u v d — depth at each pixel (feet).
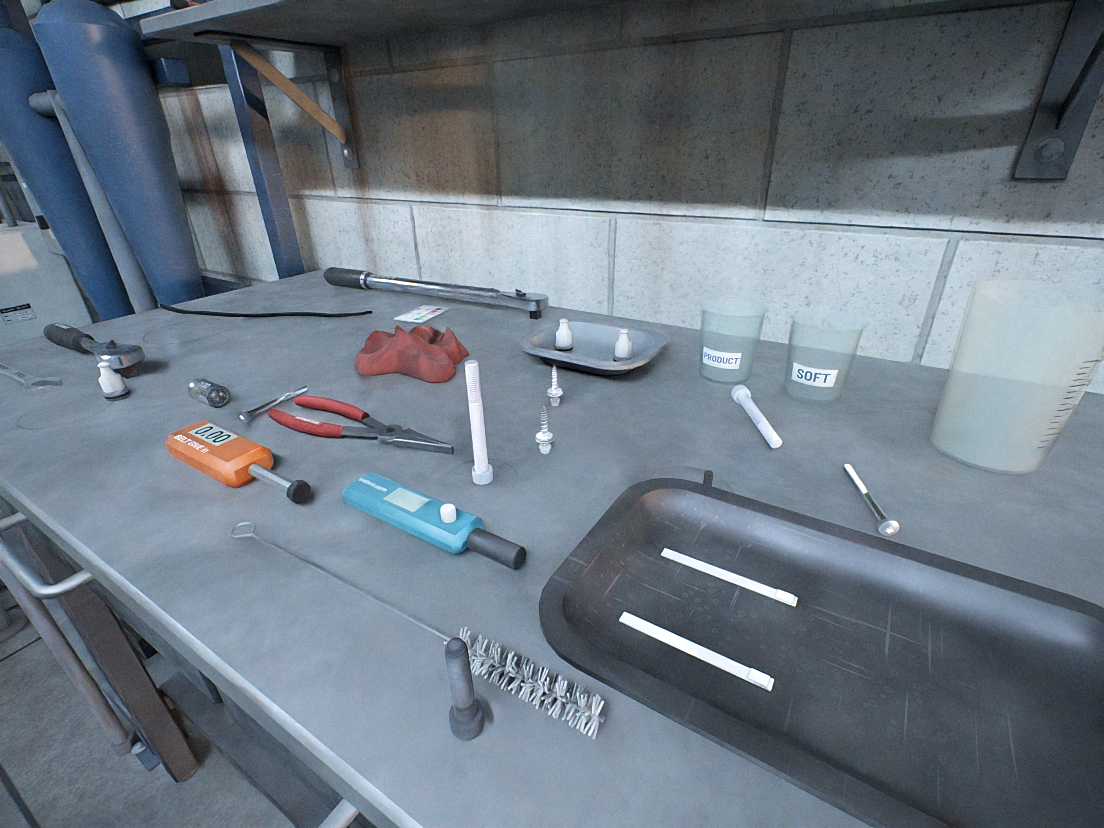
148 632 1.520
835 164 1.965
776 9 1.874
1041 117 1.627
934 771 0.725
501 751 0.774
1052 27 1.553
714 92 2.079
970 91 1.698
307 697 0.856
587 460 1.456
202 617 1.005
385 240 3.383
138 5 3.748
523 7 2.151
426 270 3.297
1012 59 1.621
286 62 3.217
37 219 4.429
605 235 2.566
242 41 2.600
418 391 1.876
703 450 1.488
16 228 4.902
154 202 3.357
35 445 1.598
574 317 2.587
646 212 2.414
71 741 3.718
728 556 1.099
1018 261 1.802
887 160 1.879
